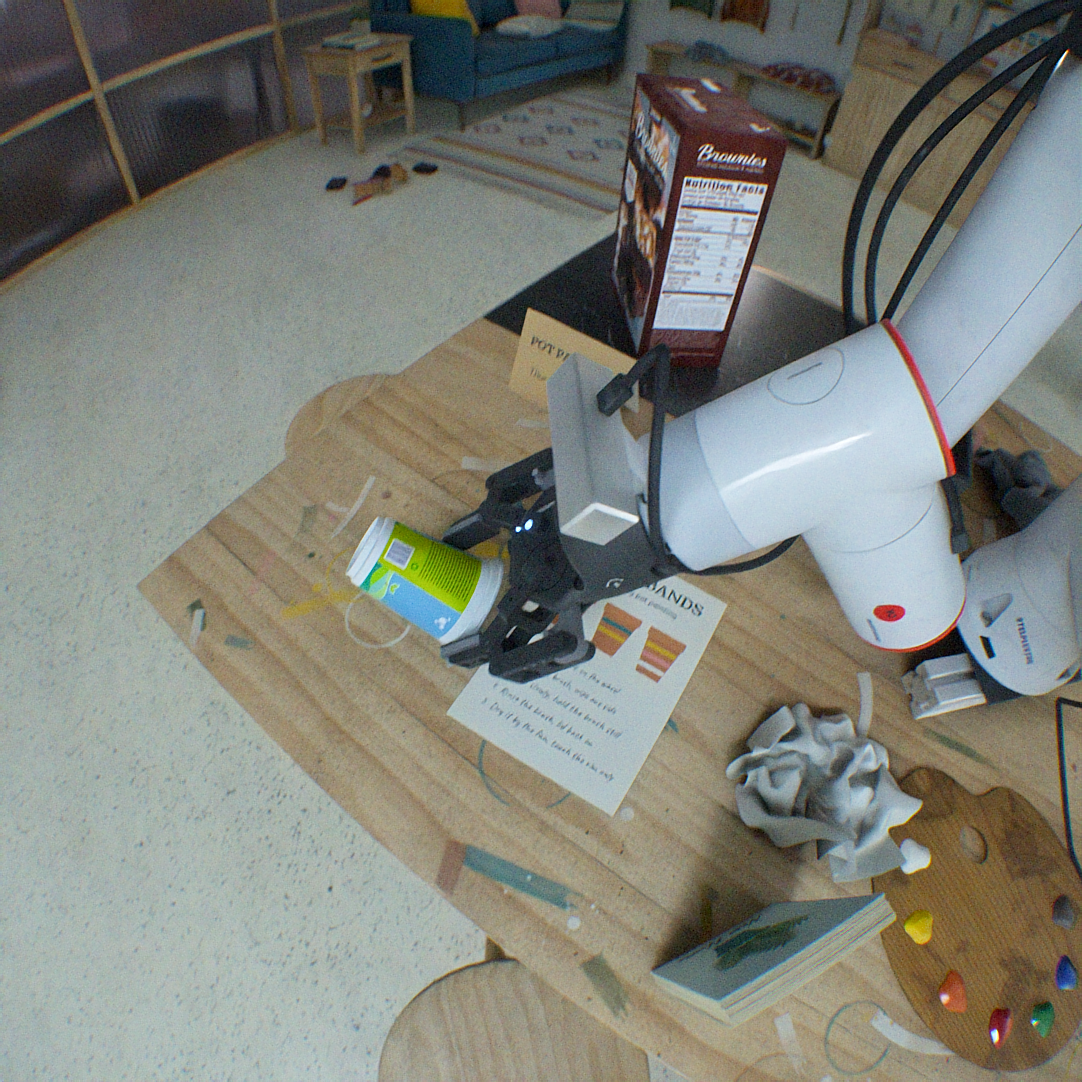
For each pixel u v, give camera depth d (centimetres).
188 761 115.3
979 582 43.4
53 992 86.5
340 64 234.5
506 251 216.0
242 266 213.7
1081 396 191.3
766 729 42.9
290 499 56.7
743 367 67.9
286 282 205.8
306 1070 85.1
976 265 23.4
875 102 243.3
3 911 93.7
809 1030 33.2
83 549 142.7
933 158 244.5
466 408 63.2
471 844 40.9
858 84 241.7
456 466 58.9
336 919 100.7
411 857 40.2
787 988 23.6
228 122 273.3
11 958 88.6
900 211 266.8
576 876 39.7
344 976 95.2
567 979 35.9
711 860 40.2
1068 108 15.6
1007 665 40.9
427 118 304.6
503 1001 58.4
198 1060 83.9
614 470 25.4
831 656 48.8
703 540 28.2
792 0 246.6
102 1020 85.3
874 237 25.2
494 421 62.3
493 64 261.8
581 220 231.6
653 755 44.5
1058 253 19.6
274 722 45.2
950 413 29.3
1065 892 36.1
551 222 229.8
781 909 35.2
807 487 24.7
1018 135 19.1
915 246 244.2
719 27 285.8
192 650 48.1
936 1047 31.3
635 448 28.5
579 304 73.4
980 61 206.8
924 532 26.0
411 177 255.1
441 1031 56.4
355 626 49.8
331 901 102.5
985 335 24.8
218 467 157.4
